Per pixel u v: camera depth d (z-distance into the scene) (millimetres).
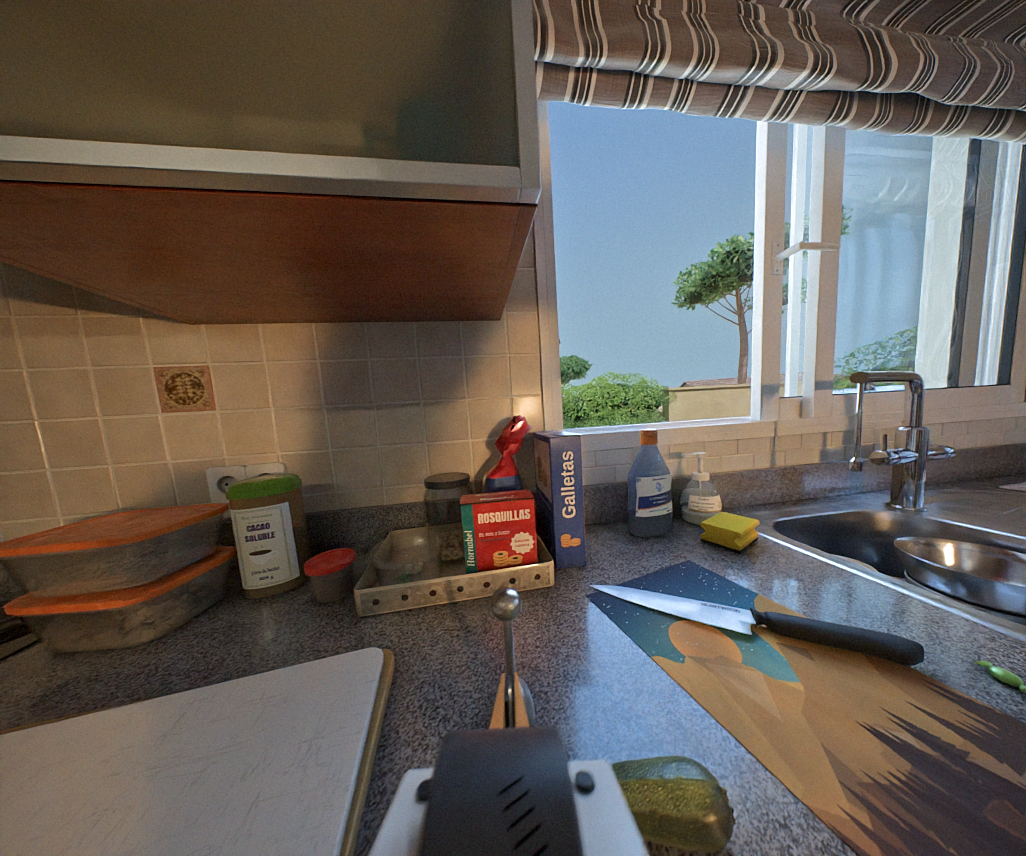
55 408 513
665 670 286
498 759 71
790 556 480
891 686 257
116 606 339
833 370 754
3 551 326
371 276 394
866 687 258
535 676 289
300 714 244
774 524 614
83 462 526
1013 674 253
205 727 238
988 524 546
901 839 169
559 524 476
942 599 358
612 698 262
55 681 317
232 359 546
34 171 214
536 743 75
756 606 367
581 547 483
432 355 598
